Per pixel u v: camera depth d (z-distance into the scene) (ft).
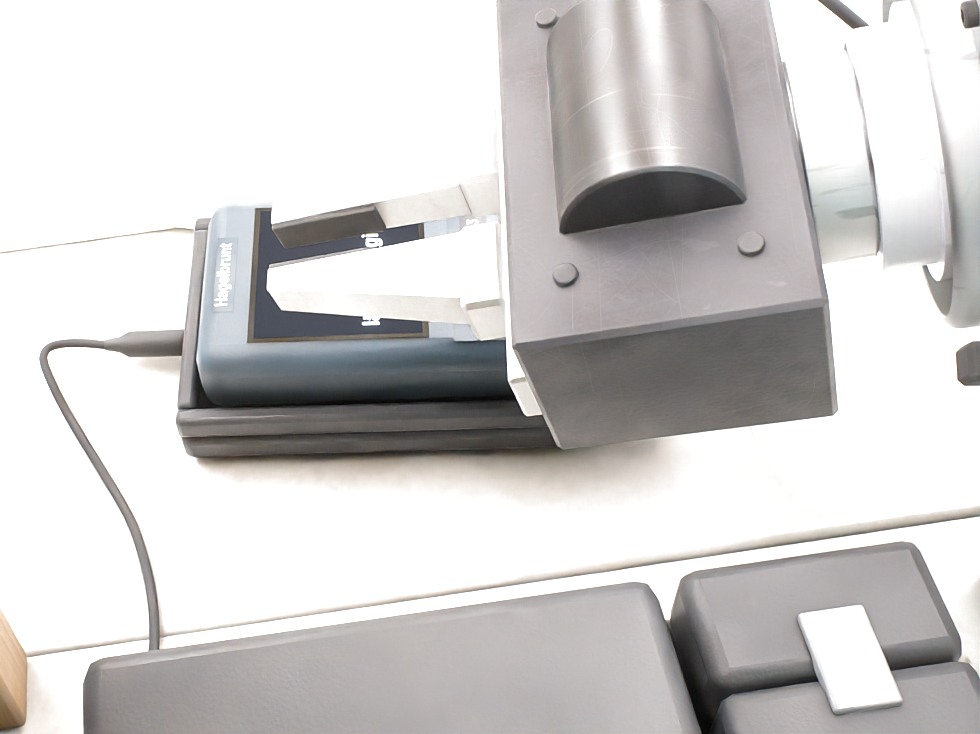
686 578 0.961
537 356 1.067
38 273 1.758
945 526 1.436
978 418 1.519
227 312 1.496
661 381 1.093
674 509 1.472
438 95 1.904
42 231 1.787
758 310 1.005
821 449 1.507
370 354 1.453
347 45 1.987
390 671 0.924
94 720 0.917
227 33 2.024
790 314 1.003
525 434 1.497
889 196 1.060
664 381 1.093
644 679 0.910
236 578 1.454
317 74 1.951
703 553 1.440
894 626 0.924
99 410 1.610
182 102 1.932
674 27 1.102
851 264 1.674
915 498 1.460
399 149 1.840
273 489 1.523
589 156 1.062
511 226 1.121
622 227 1.083
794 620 0.931
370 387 1.480
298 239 1.324
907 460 1.491
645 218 1.075
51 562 1.483
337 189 1.305
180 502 1.520
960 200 0.994
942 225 1.057
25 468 1.564
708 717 0.949
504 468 1.520
